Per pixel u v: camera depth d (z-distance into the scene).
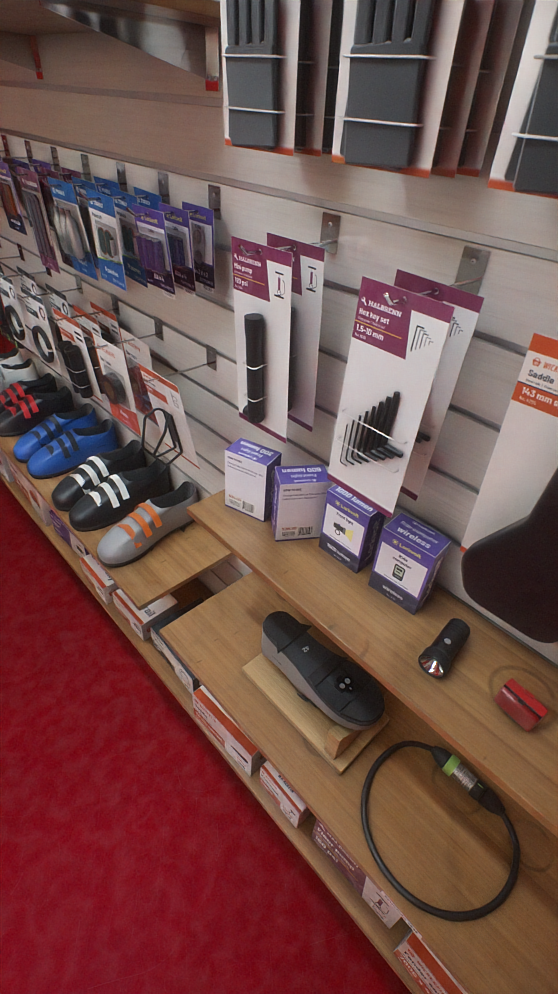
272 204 0.723
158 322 1.085
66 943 1.105
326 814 0.777
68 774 1.378
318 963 1.108
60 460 1.390
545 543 0.451
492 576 0.523
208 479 1.212
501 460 0.498
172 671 1.270
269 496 0.853
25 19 0.770
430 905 0.690
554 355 0.406
